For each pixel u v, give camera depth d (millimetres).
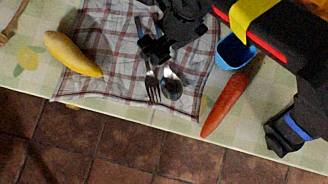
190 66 809
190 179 1543
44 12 818
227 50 811
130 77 806
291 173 1551
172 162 1549
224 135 796
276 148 692
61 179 1538
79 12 818
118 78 805
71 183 1537
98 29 815
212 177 1545
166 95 787
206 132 771
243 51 772
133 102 800
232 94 766
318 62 373
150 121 797
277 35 408
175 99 781
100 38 814
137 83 804
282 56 419
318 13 801
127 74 806
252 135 797
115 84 804
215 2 466
